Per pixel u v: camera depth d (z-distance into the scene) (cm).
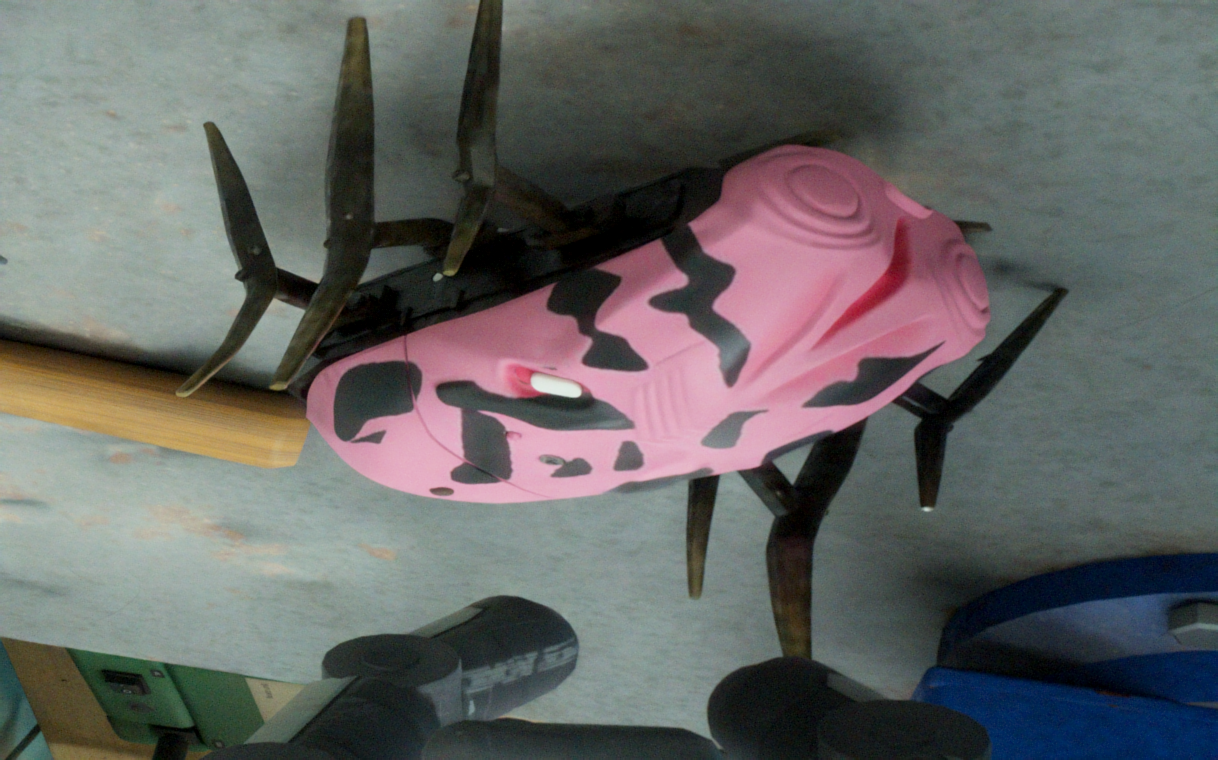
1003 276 47.5
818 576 62.4
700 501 48.9
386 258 52.5
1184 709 56.1
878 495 57.4
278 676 79.4
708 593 65.0
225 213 45.7
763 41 42.5
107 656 142.8
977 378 45.8
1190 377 49.3
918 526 58.4
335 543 67.9
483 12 40.6
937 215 41.0
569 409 41.7
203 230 53.3
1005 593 60.2
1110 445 52.7
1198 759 55.1
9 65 48.9
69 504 69.9
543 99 45.7
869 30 41.5
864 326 39.7
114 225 54.0
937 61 41.8
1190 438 51.6
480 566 67.0
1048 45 40.8
